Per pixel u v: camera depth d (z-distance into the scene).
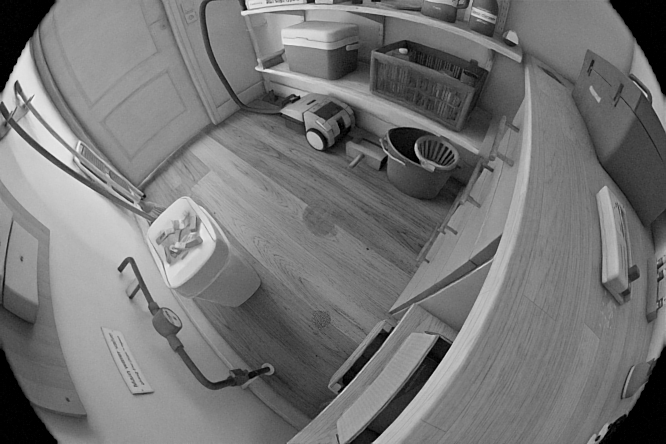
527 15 0.324
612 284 0.079
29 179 0.178
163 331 0.419
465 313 0.377
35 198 0.202
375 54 0.655
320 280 0.980
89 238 0.445
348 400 0.402
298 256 1.040
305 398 0.725
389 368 0.339
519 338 0.092
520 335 0.093
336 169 1.282
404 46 0.771
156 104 1.133
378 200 1.166
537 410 0.062
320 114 1.219
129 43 0.662
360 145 1.369
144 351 0.365
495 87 0.678
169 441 0.182
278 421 0.543
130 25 0.570
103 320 0.300
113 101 0.826
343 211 1.144
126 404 0.178
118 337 0.309
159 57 0.917
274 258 1.040
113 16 0.411
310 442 0.345
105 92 0.738
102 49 0.519
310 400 0.721
